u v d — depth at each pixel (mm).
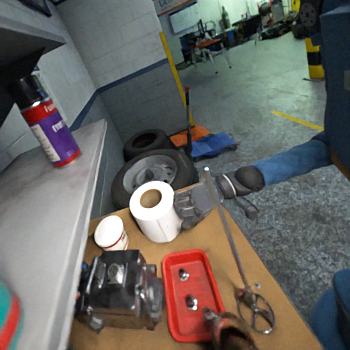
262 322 346
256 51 4998
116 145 2266
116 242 560
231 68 4587
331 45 379
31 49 417
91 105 1902
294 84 2691
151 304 380
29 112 345
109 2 2190
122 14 2229
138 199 613
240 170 508
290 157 476
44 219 258
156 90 2516
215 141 2148
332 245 1025
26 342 136
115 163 1875
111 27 2274
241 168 510
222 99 3241
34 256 206
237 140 2124
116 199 1034
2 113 507
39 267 190
